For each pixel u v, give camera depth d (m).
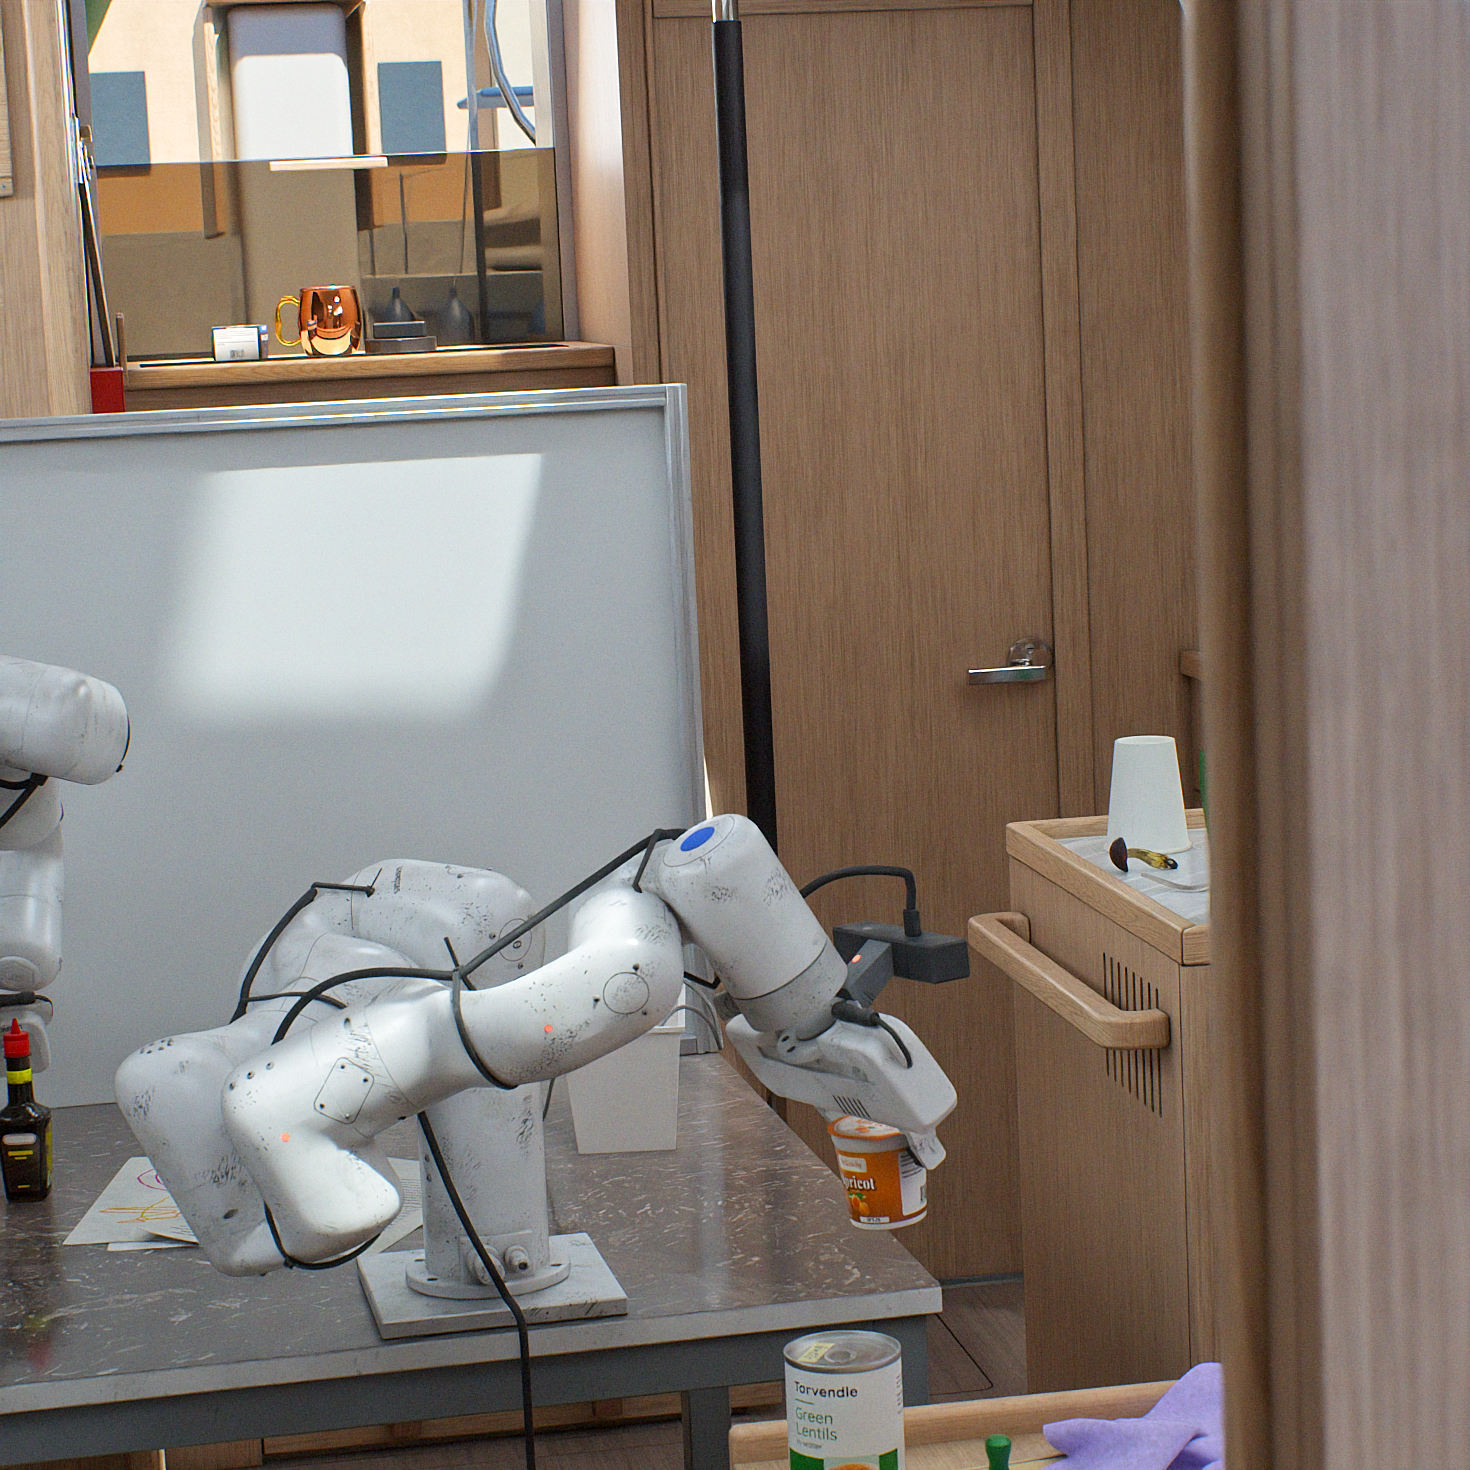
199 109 7.090
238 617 3.351
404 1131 3.221
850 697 5.084
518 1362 2.617
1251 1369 0.769
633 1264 2.763
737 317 4.577
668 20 4.918
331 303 5.236
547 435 3.391
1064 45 5.009
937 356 5.043
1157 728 5.168
